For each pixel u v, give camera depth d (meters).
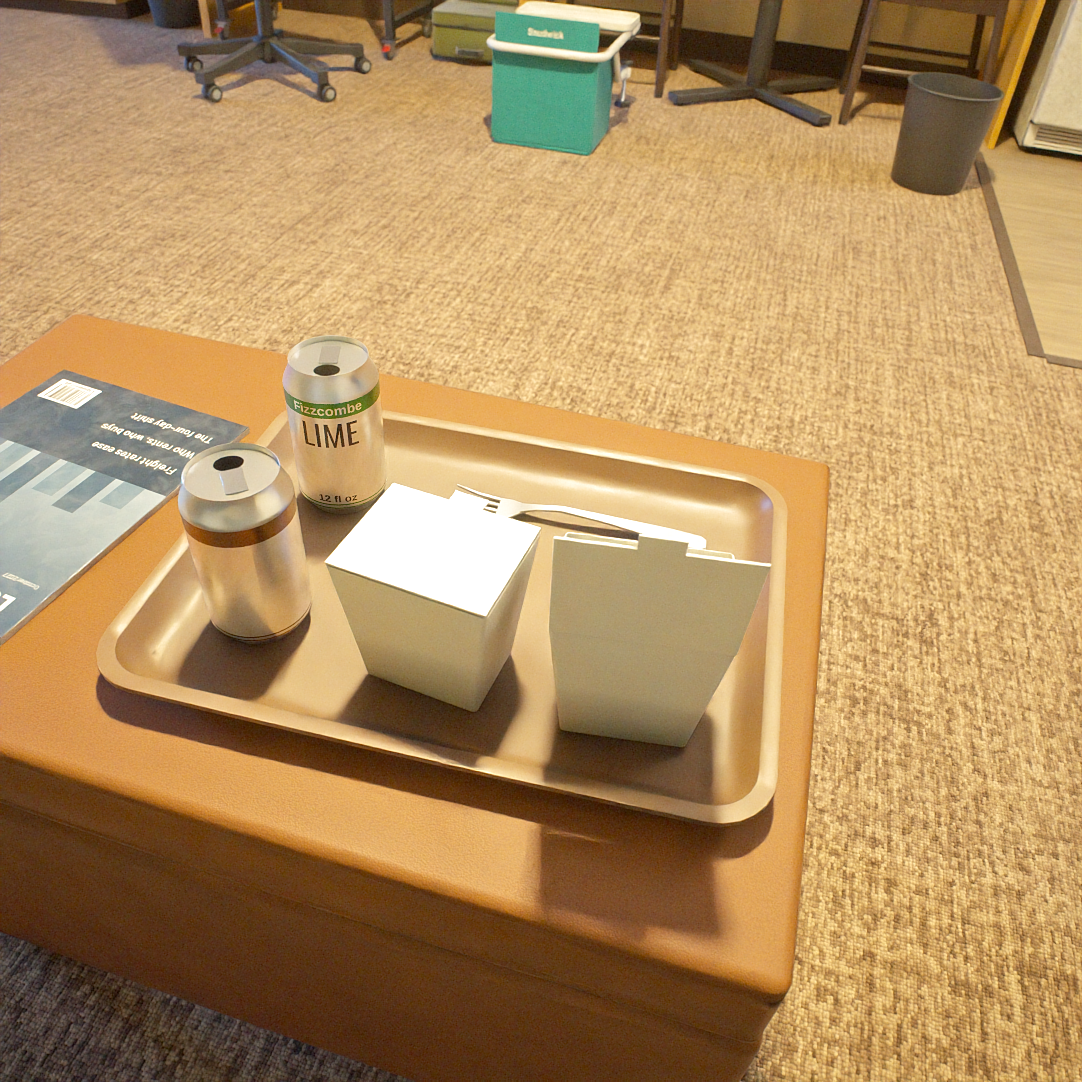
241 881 0.523
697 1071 0.518
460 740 0.529
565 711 0.519
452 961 0.515
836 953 0.875
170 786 0.498
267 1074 0.767
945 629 1.218
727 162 2.581
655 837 0.491
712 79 3.260
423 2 3.605
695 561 0.399
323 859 0.476
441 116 2.756
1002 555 1.341
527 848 0.483
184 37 3.353
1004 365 1.779
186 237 2.015
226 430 0.741
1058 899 0.928
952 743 1.075
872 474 1.476
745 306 1.902
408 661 0.529
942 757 1.059
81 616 0.588
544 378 1.642
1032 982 0.861
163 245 1.979
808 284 2.001
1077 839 0.983
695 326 1.822
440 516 0.522
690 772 0.521
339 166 2.392
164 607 0.584
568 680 0.495
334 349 0.622
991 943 0.889
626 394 1.616
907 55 3.271
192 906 0.570
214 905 0.558
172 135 2.520
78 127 2.543
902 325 1.880
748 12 3.327
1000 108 2.774
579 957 0.466
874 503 1.418
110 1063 0.764
